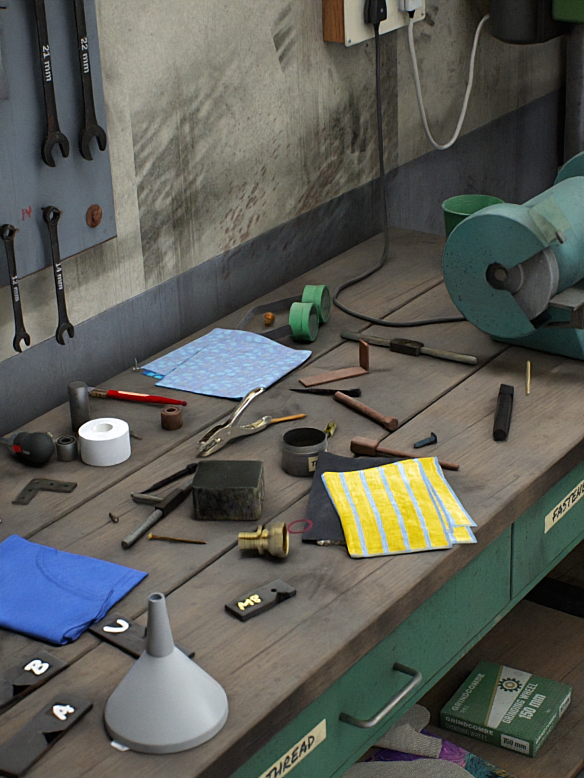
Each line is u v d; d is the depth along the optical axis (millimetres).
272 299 2457
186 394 2147
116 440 1952
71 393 2027
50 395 2145
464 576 1835
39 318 2093
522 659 2695
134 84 2145
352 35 2469
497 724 2478
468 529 1780
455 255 2112
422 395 2113
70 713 1487
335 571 1712
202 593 1682
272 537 1725
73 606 1653
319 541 1761
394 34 2663
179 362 2242
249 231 2443
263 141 2421
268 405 2104
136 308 2256
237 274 2443
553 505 2010
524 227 2030
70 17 1986
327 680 1573
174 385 2169
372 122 2668
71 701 1505
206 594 1680
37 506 1874
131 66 2131
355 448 1958
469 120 2947
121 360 2255
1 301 2026
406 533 1757
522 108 3115
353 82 2592
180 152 2260
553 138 3261
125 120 2146
